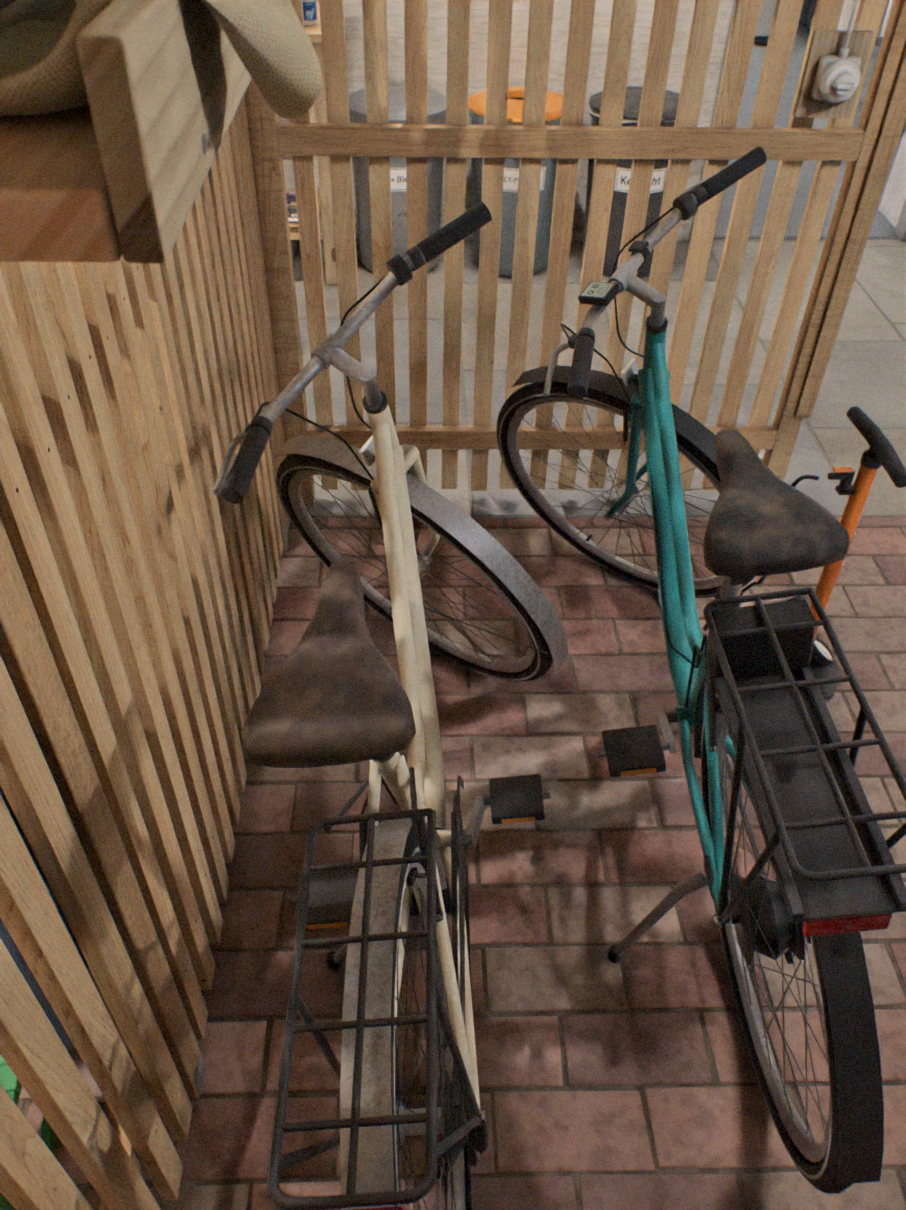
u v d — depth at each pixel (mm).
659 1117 1545
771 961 1745
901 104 2049
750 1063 1611
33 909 895
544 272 3949
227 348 1826
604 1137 1522
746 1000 1637
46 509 952
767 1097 1511
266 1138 1512
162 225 289
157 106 285
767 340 3541
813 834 1089
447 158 2135
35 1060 899
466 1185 1462
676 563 1740
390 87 3666
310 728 880
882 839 1059
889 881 1026
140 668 1238
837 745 1048
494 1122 1538
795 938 1388
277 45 339
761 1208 1454
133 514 1211
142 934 1242
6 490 840
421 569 2016
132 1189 1198
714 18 1966
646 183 2183
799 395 2535
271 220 2188
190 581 1509
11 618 849
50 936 935
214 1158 1489
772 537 1102
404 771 1218
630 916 1805
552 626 1791
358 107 3488
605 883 1859
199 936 1560
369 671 919
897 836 1028
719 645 1180
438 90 3795
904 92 2033
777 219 2247
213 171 1699
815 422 3121
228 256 1827
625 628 2387
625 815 1974
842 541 1095
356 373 1430
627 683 2248
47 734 935
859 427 1933
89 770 1046
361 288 3805
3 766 856
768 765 1166
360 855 1206
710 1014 1671
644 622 2404
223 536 1764
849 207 2206
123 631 1186
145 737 1259
